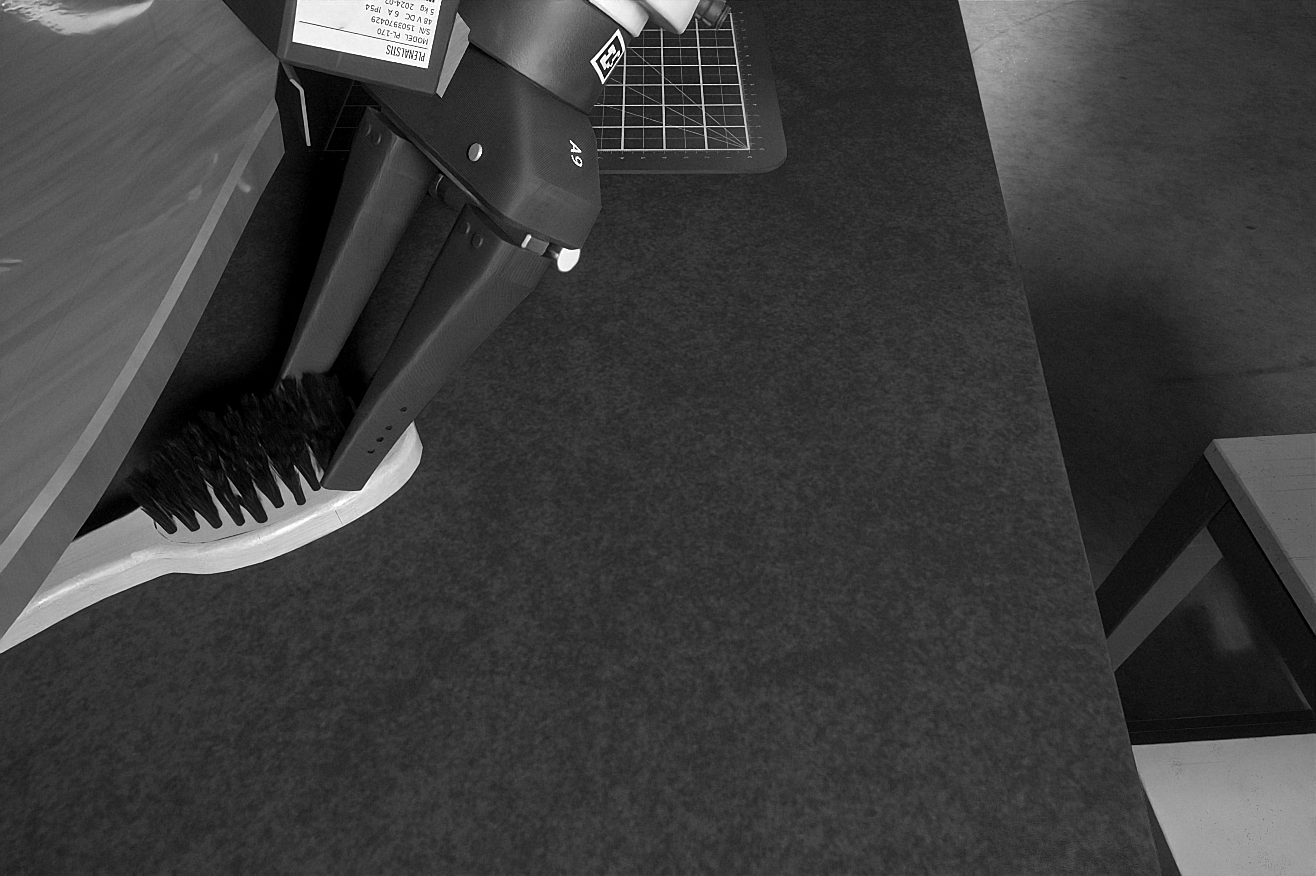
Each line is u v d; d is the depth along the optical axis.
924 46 0.609
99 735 0.297
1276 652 1.184
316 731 0.298
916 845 0.275
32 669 0.313
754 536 0.349
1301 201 1.838
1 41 0.306
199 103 0.276
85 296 0.237
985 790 0.286
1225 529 0.579
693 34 0.615
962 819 0.280
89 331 0.231
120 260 0.245
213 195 0.256
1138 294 1.651
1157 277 1.682
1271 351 1.553
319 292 0.343
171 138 0.269
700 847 0.274
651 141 0.527
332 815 0.281
